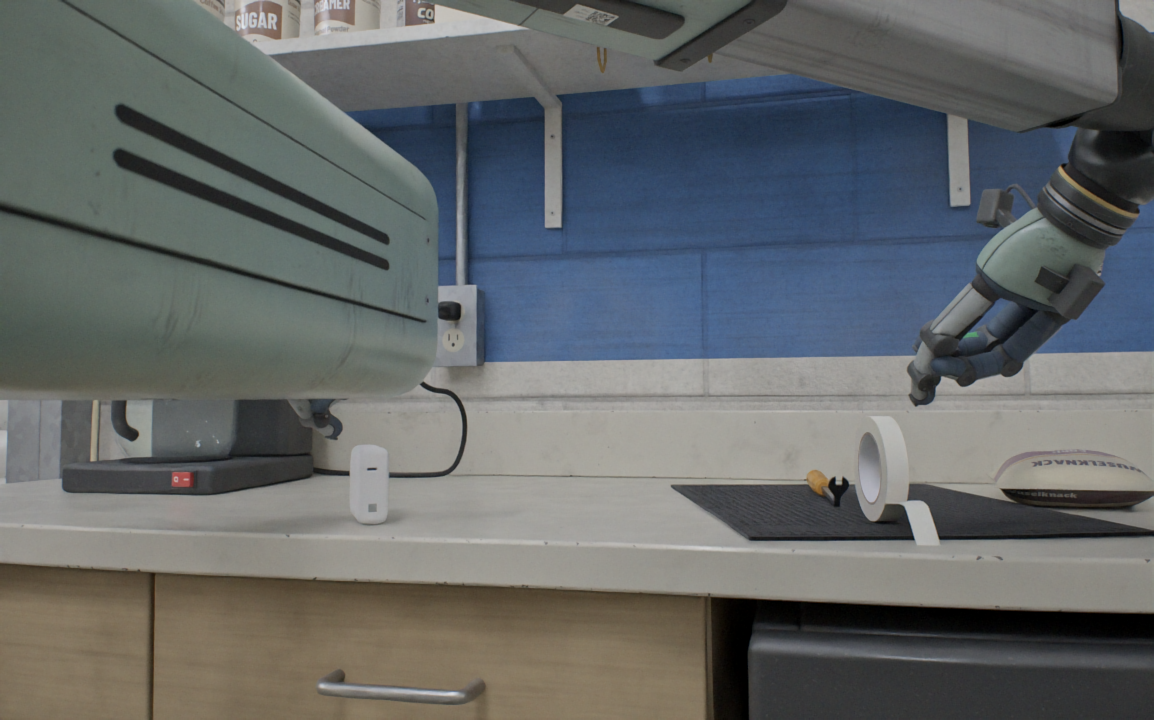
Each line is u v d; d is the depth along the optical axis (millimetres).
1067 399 1189
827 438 1233
